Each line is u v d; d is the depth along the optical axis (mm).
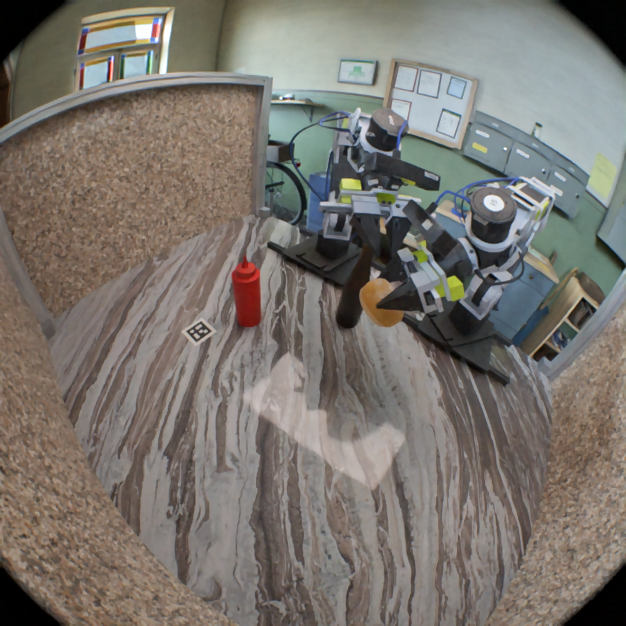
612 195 622
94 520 159
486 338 608
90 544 109
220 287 660
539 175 950
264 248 823
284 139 2082
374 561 253
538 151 857
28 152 199
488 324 654
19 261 309
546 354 1367
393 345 588
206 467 344
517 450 392
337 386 494
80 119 276
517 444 404
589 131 511
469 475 363
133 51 1007
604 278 941
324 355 545
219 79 481
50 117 194
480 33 553
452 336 583
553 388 514
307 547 270
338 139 567
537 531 219
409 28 816
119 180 489
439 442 418
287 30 1219
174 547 228
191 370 473
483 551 235
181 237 795
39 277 394
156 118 457
